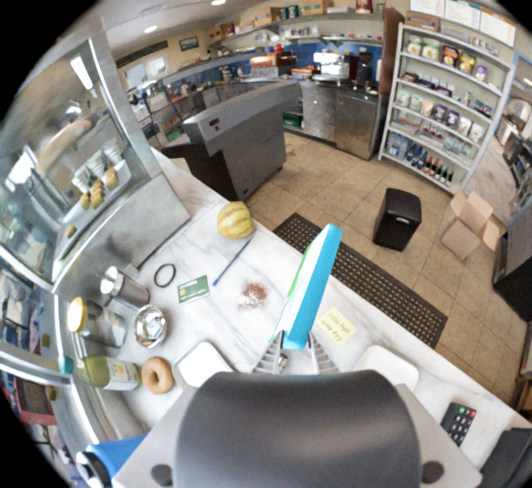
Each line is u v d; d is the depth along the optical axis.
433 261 1.418
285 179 2.041
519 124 2.441
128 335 0.350
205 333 0.361
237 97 1.111
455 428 0.184
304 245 1.572
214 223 0.518
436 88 1.115
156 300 0.402
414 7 0.514
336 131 2.116
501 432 0.140
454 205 1.259
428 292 1.283
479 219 1.325
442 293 1.263
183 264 0.453
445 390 0.257
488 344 0.966
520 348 0.837
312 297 0.186
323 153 2.314
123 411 0.222
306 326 0.171
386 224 1.312
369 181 1.973
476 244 1.182
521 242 0.927
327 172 2.077
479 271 1.317
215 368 0.319
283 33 1.666
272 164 1.869
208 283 0.422
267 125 1.501
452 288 1.273
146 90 2.061
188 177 0.668
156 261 0.464
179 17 0.904
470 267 1.350
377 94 1.406
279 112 1.410
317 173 2.073
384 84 1.346
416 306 1.234
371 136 1.882
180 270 0.444
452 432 0.183
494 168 2.388
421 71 1.205
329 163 2.178
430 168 1.957
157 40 1.376
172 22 0.969
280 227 1.675
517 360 0.791
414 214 1.179
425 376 0.283
